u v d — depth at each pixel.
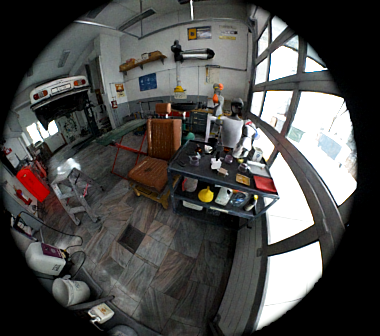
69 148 3.574
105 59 1.775
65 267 0.386
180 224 1.148
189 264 0.774
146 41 1.678
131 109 3.780
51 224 0.817
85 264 0.596
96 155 2.589
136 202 1.400
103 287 0.455
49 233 0.681
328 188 0.121
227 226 0.900
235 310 0.210
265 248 0.404
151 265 0.763
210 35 1.194
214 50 1.488
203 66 1.899
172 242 0.976
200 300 0.454
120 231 1.041
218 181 0.557
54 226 0.817
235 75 1.758
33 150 2.016
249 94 1.364
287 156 0.459
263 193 0.460
